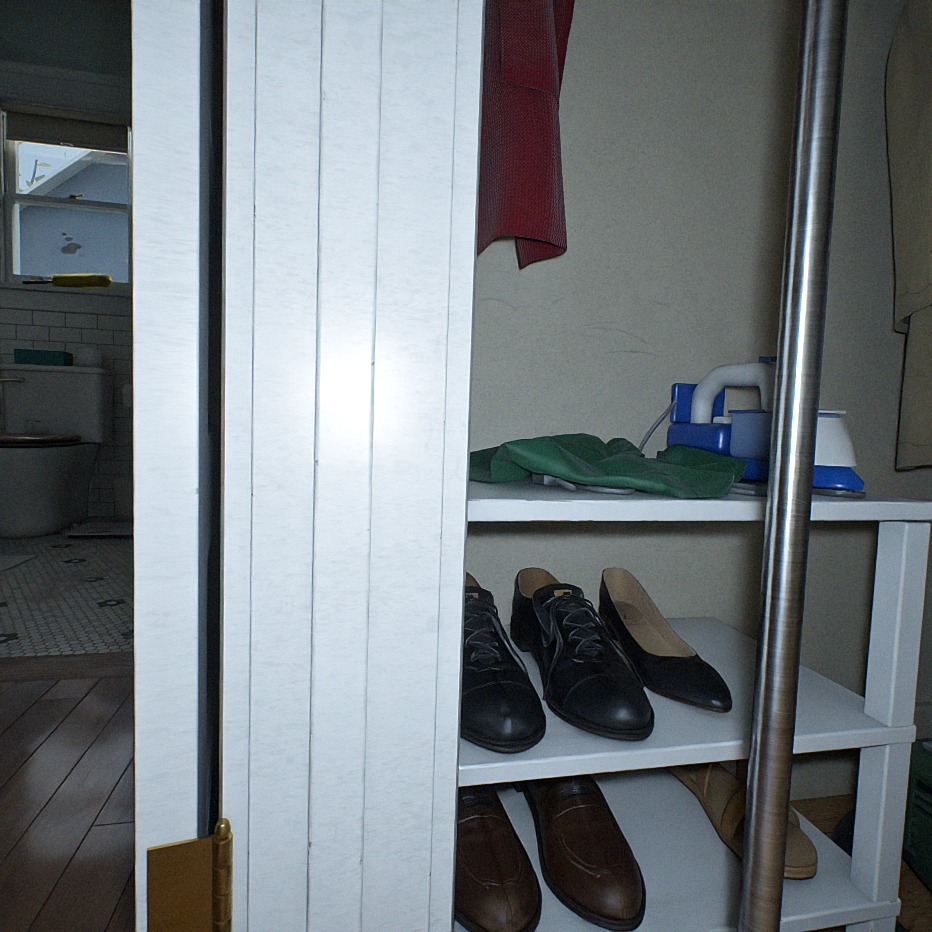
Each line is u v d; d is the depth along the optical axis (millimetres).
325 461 352
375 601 376
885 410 924
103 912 674
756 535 893
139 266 332
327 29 335
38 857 753
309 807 367
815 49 296
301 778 374
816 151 297
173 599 351
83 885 711
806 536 311
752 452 653
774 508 315
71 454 2729
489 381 790
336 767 367
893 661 560
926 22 750
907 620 558
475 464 718
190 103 335
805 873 593
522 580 778
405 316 366
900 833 575
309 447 360
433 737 391
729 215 845
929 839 681
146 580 345
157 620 349
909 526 550
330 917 374
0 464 2474
